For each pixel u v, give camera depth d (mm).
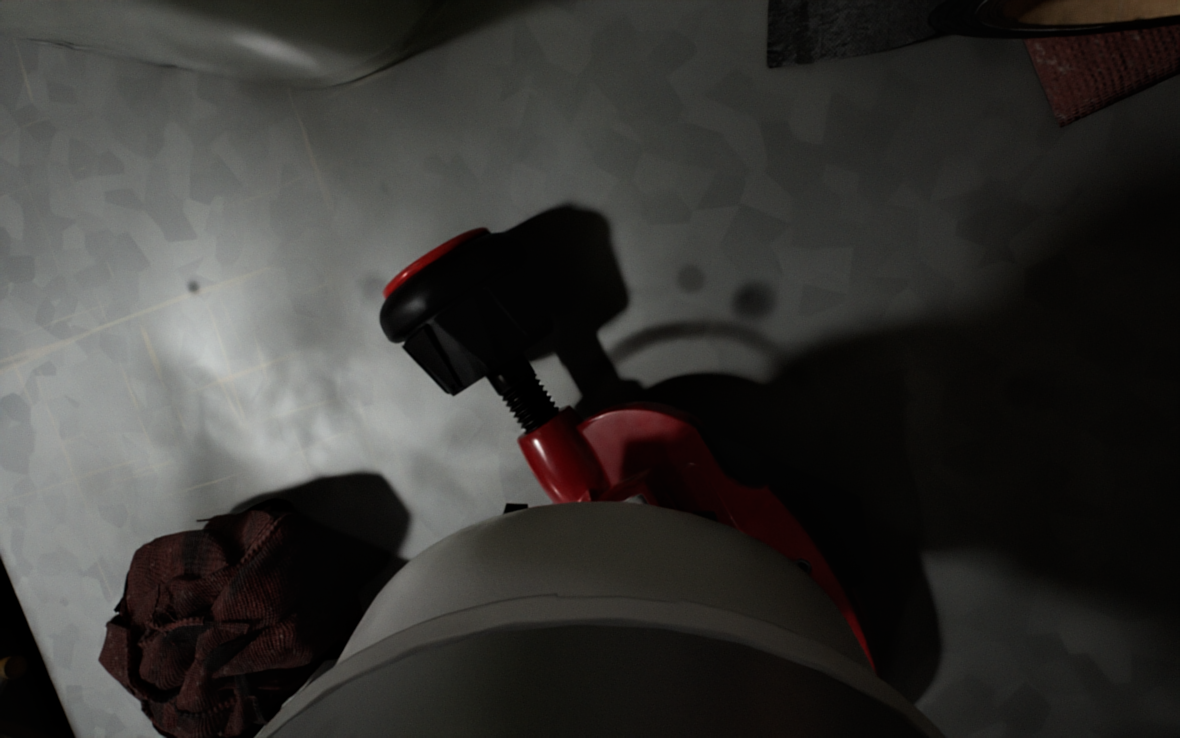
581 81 172
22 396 233
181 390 217
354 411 203
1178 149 145
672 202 172
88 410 227
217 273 207
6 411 236
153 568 195
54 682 252
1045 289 155
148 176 207
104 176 211
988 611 170
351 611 207
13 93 214
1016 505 164
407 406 199
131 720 246
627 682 52
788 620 90
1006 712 173
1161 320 151
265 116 194
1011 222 155
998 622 169
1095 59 144
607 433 165
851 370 168
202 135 200
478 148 181
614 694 51
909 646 176
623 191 174
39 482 237
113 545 234
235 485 218
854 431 170
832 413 171
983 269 158
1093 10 133
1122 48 143
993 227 156
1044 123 150
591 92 172
